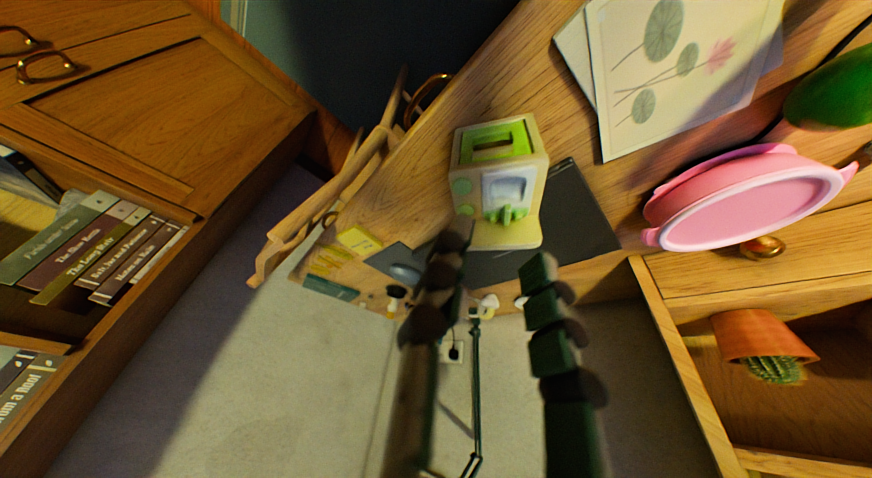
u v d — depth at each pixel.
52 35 0.428
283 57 0.782
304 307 0.925
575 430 0.074
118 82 0.493
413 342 0.075
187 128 0.566
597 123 0.211
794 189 0.190
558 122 0.215
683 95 0.175
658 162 0.233
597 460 0.065
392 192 0.330
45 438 0.370
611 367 0.478
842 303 0.240
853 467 0.174
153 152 0.504
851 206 0.233
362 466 0.884
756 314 0.273
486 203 0.199
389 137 0.553
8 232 0.482
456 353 0.794
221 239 0.734
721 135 0.202
